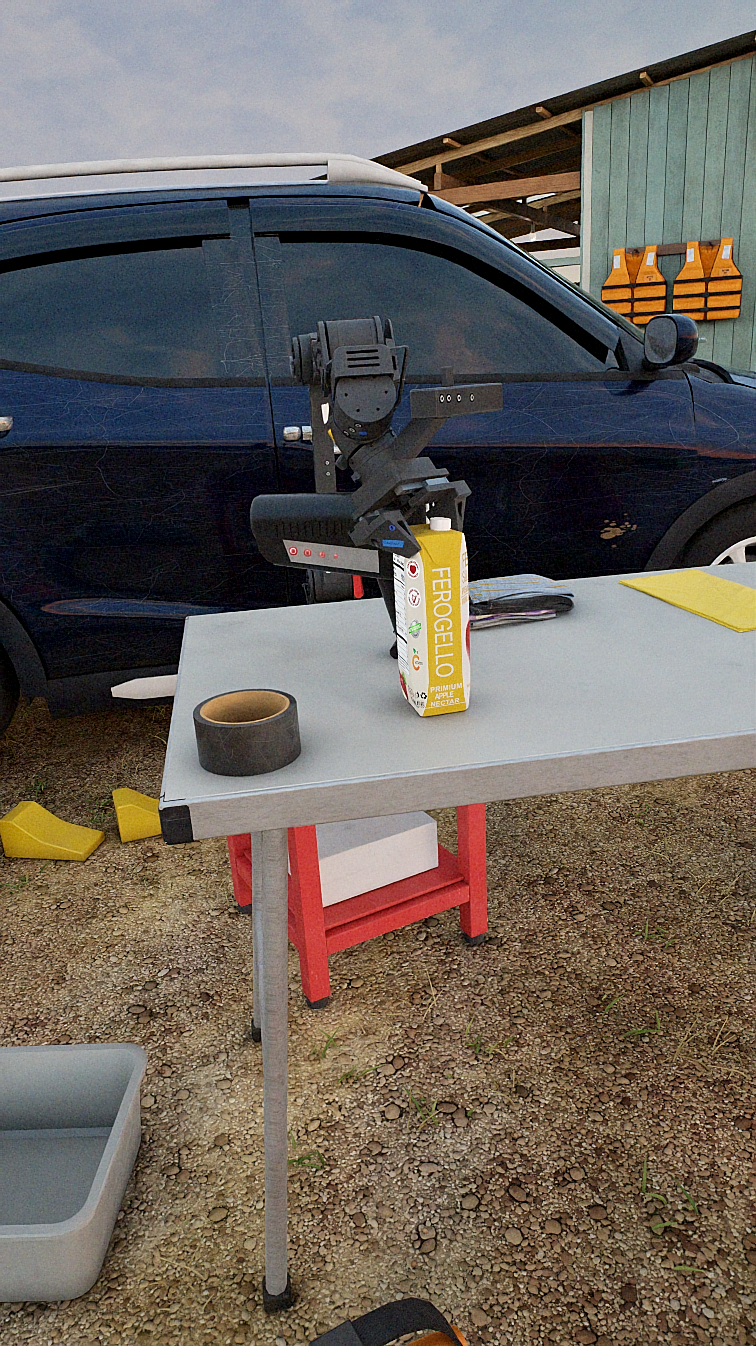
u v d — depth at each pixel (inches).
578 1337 41.74
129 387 89.84
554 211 433.64
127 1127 49.99
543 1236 46.54
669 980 64.37
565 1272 44.68
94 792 96.51
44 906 77.67
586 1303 43.19
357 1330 28.01
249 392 91.54
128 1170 50.62
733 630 46.03
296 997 64.88
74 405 89.03
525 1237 46.54
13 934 74.06
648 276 273.21
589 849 81.40
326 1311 43.52
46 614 94.22
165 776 33.65
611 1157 50.78
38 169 91.11
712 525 104.65
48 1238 41.82
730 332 275.85
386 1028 61.41
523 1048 58.97
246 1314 43.60
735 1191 48.35
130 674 98.50
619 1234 46.41
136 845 86.61
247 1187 50.27
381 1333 27.93
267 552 43.68
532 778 33.60
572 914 72.37
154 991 66.37
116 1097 53.65
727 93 256.71
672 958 66.61
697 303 270.56
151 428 90.00
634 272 278.53
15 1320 43.96
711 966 65.53
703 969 65.27
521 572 102.38
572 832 84.36
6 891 80.24
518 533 100.00
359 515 35.38
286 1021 38.91
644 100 265.81
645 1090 55.14
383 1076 57.38
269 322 91.55
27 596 93.26
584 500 99.76
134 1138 51.67
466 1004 63.20
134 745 109.32
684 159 266.28
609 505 100.48
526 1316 42.77
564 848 81.80
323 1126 53.94
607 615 49.72
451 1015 62.25
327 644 47.62
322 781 32.48
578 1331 41.99
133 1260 46.56
